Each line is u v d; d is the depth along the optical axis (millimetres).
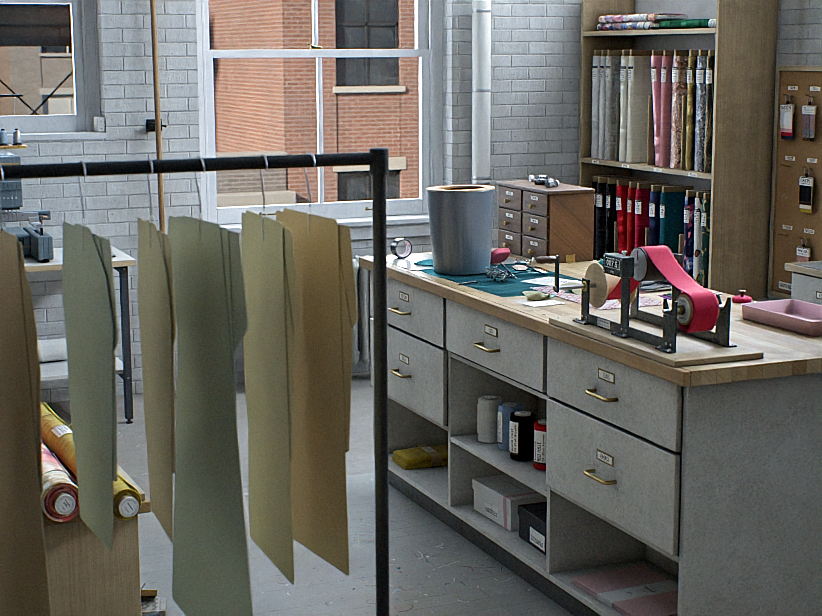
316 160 2687
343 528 2695
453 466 5176
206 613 2767
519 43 7993
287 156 2667
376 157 2735
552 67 8094
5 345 2513
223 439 2619
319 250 2684
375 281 2782
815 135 6745
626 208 7872
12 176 2462
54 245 7176
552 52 8080
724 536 3855
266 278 2679
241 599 2614
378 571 2878
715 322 3849
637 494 3968
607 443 4099
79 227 2556
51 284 7199
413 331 5352
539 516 4732
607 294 4192
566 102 8162
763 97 7007
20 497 2521
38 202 7114
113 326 2420
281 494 2682
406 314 5355
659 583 4388
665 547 3855
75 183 7170
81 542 4139
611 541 4597
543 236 5559
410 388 5417
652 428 3874
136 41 7180
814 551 3982
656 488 3876
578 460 4262
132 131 7240
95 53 7184
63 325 7253
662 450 3837
